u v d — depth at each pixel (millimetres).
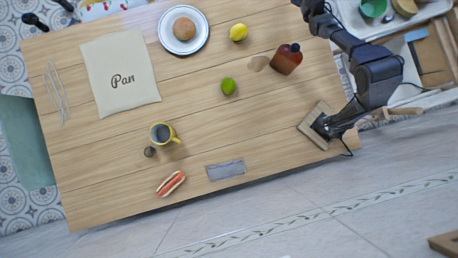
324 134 954
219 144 978
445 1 994
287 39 993
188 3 999
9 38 1757
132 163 976
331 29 695
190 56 991
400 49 1182
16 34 1758
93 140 980
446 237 314
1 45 1755
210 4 998
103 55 991
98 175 975
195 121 982
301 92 985
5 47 1755
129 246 687
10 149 911
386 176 649
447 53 1000
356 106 656
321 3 737
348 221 460
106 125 982
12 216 1713
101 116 982
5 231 1710
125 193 972
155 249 606
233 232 569
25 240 1283
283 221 548
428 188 501
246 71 988
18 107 988
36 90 987
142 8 998
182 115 983
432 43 1743
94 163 977
